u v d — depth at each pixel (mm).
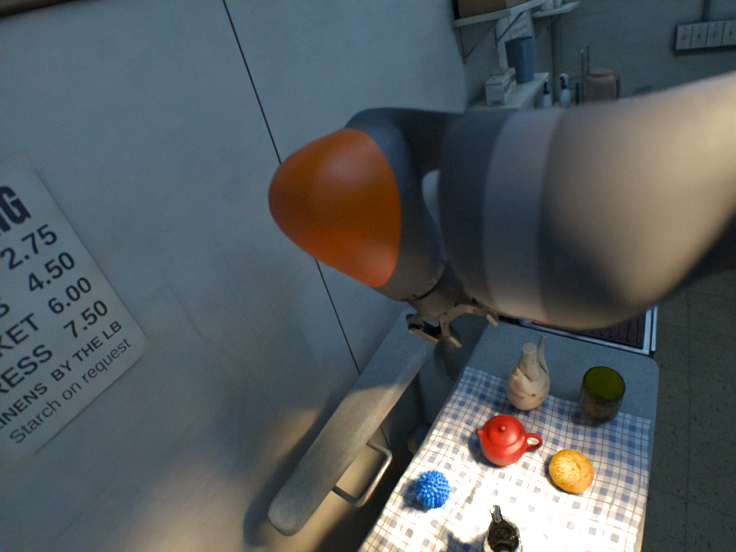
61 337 382
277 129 600
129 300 447
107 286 419
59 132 354
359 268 353
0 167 314
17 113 320
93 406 422
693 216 150
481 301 241
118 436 451
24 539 365
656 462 1251
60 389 386
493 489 597
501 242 197
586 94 1577
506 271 202
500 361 813
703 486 1129
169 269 488
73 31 345
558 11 1600
